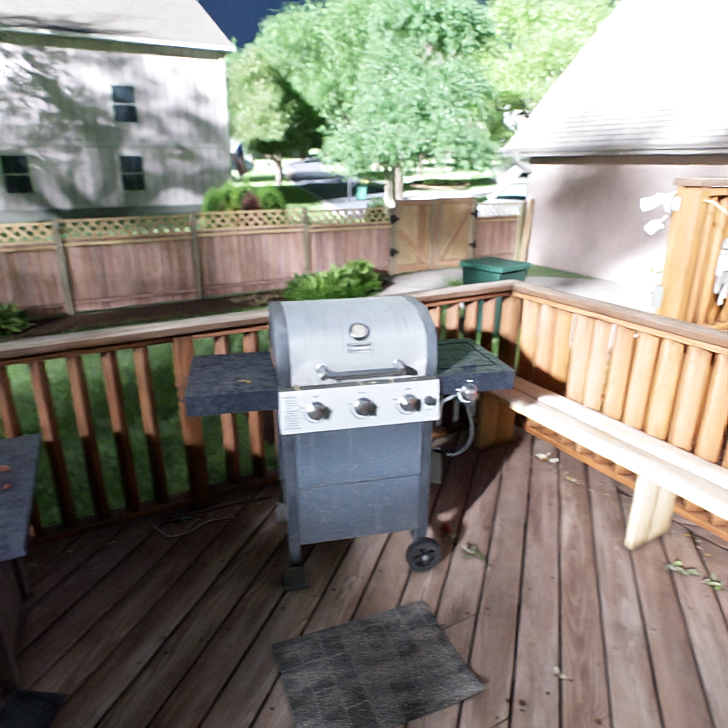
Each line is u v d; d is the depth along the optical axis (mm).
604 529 2752
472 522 2808
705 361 2565
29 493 1856
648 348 2788
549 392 3291
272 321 2153
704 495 2256
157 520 2816
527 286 3429
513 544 2644
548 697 1875
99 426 5175
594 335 3019
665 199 2794
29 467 2017
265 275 10391
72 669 1971
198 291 9836
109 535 2698
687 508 2700
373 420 2162
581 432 2795
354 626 2159
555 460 3388
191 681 1931
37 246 8464
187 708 1833
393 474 2312
